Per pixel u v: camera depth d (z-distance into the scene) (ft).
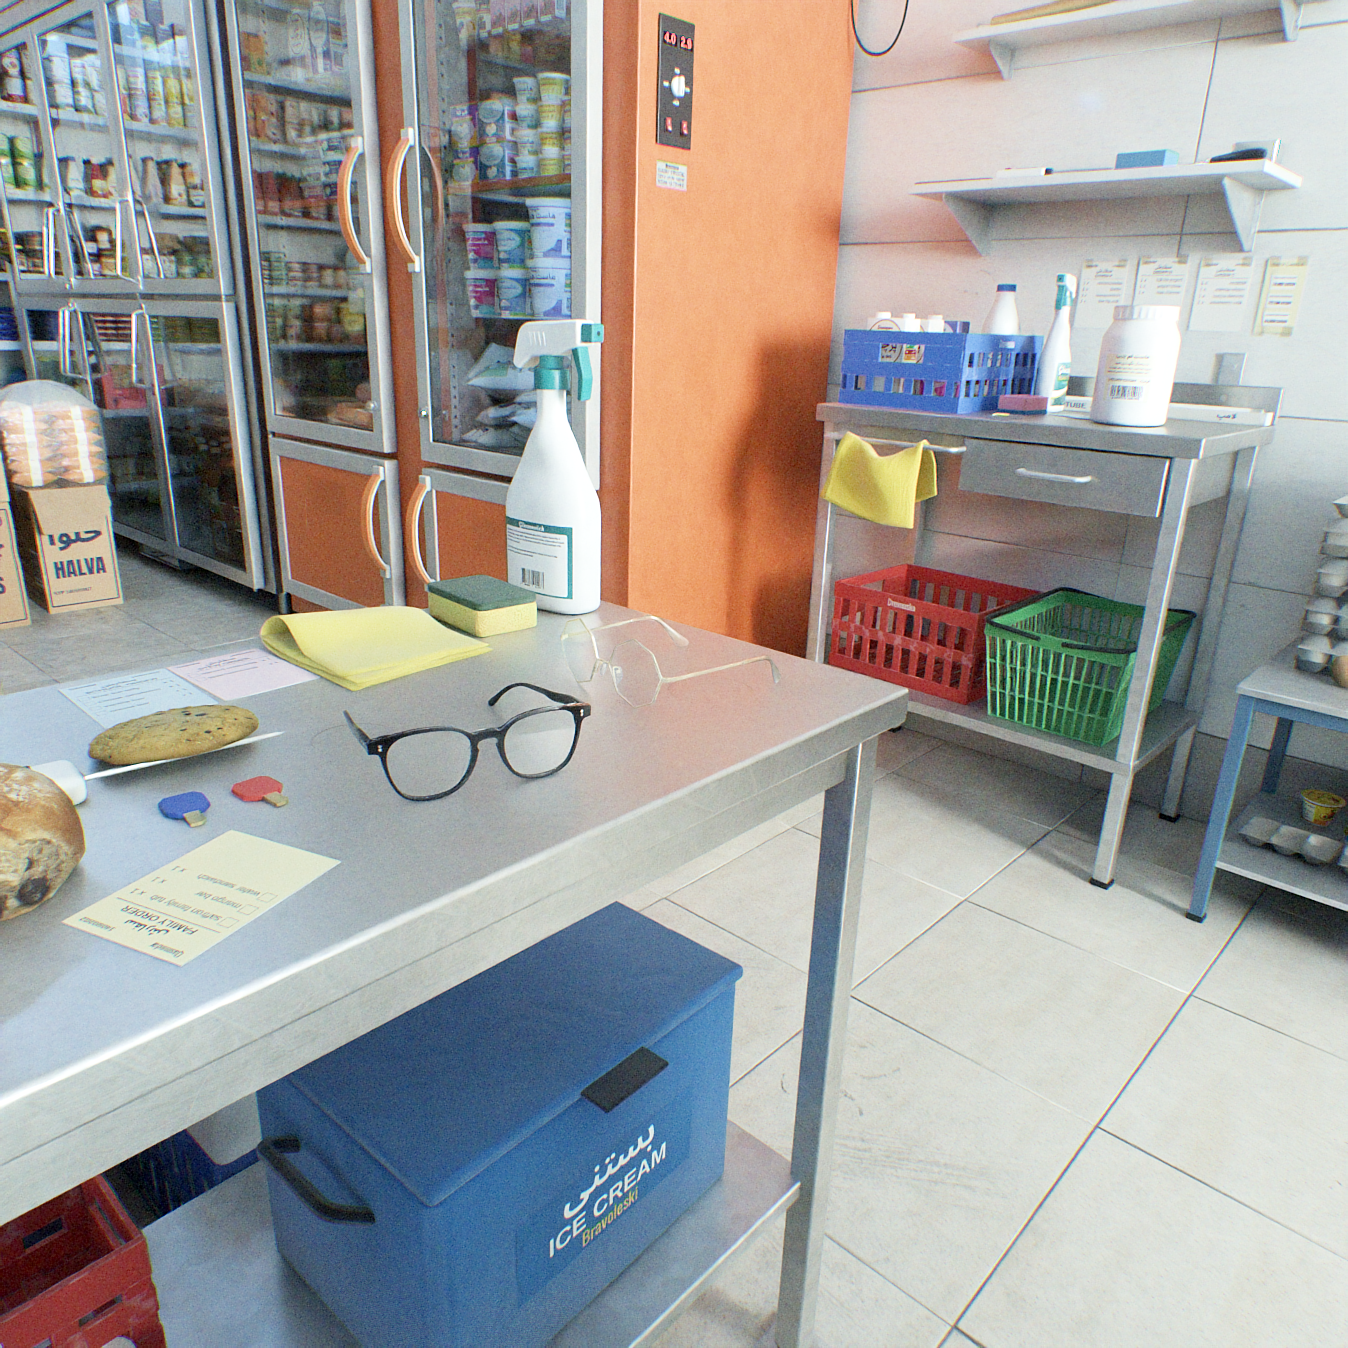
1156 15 6.163
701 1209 3.037
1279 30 5.985
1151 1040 5.036
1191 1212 4.048
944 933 5.876
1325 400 6.243
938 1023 5.106
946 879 6.454
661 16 6.198
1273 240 6.239
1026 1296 3.671
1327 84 5.888
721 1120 3.043
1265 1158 4.328
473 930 1.678
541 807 1.925
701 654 2.851
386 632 2.817
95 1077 1.256
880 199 7.925
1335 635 5.923
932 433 6.488
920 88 7.513
